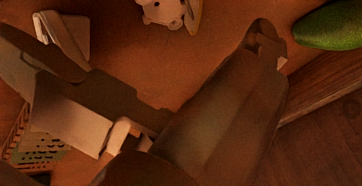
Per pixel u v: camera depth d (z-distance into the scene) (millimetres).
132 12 237
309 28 287
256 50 153
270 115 99
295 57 393
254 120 95
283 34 331
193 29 263
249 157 89
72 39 192
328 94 389
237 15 277
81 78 107
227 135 90
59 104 100
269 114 99
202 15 263
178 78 359
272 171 518
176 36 281
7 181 59
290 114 430
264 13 285
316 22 282
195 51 314
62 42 187
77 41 248
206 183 80
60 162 528
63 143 342
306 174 468
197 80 378
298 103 421
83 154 523
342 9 269
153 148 89
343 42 274
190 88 395
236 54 123
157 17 238
